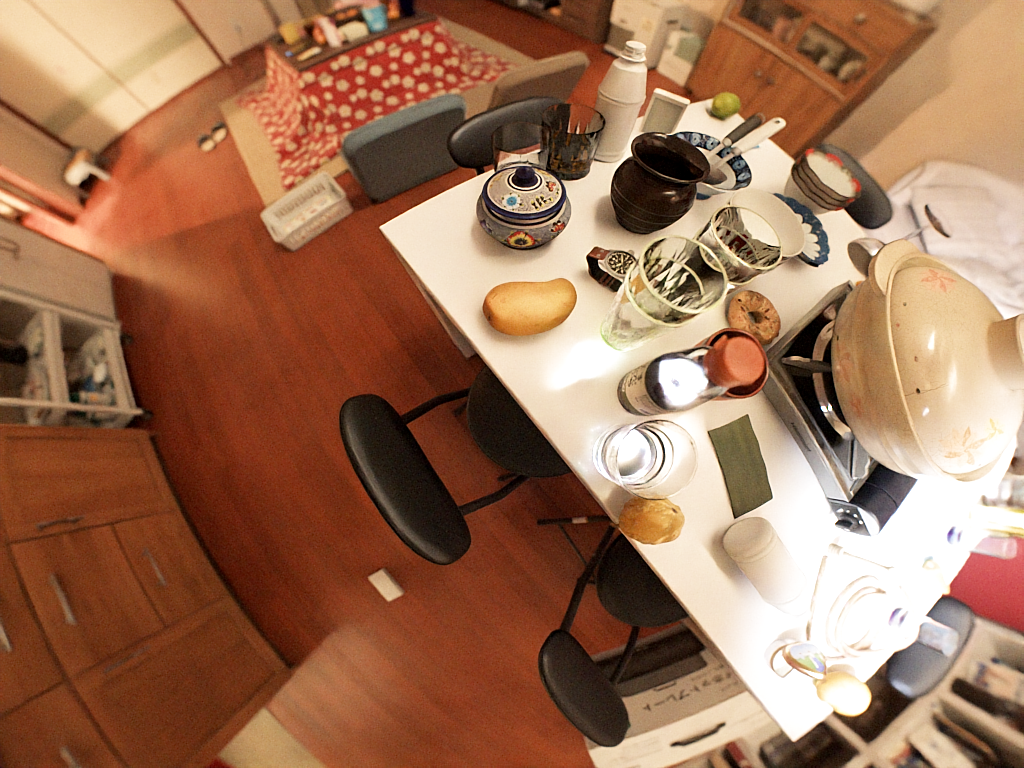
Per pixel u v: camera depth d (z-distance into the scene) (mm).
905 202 763
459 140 491
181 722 453
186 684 542
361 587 997
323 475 1058
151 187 1328
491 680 936
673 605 569
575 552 1013
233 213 1246
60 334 923
